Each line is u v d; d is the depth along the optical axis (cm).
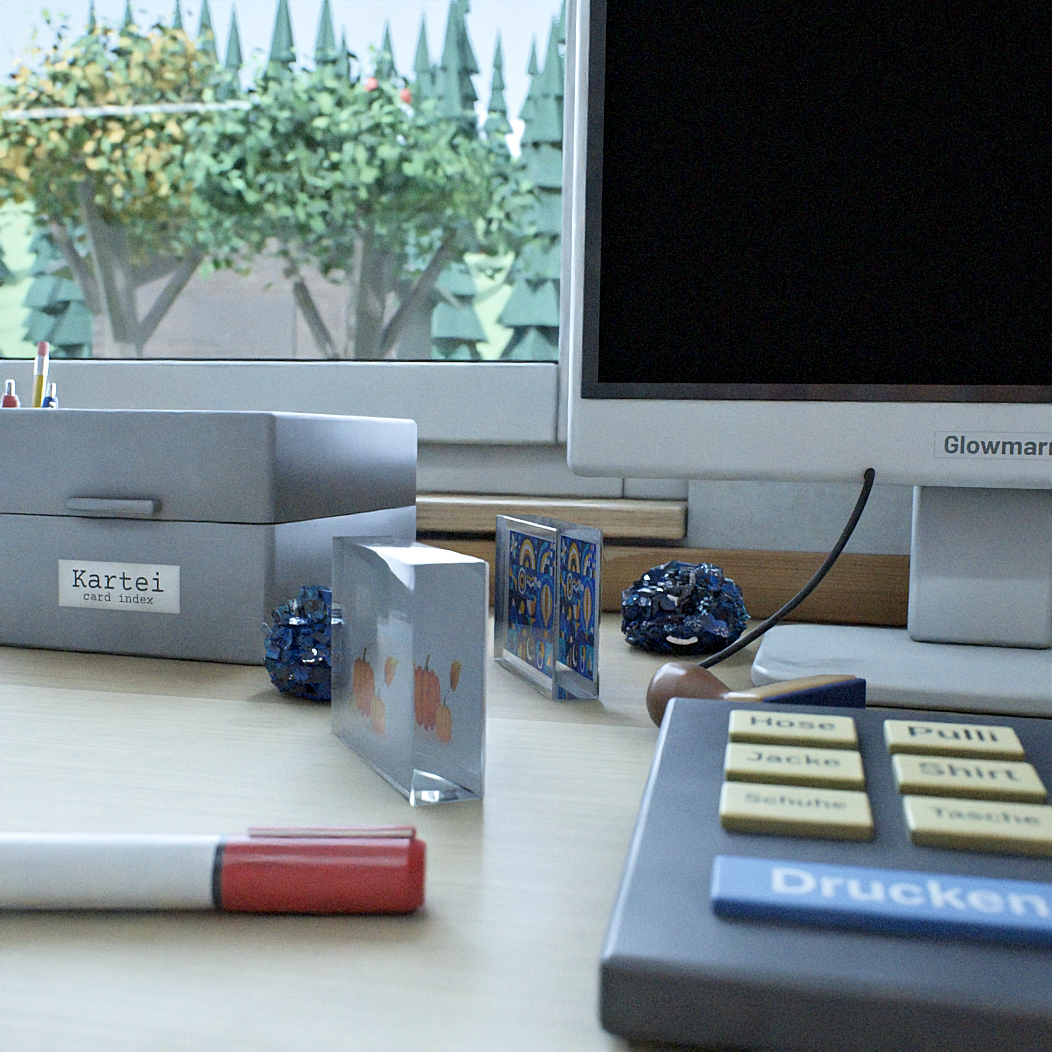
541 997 24.2
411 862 27.8
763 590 76.4
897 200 55.8
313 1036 22.5
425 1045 22.2
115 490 59.7
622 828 34.9
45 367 82.1
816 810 27.3
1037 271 54.5
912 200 55.6
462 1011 23.6
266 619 58.0
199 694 51.8
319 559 62.8
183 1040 22.3
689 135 58.0
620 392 59.8
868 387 56.7
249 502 57.7
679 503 81.5
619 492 86.2
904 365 56.2
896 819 27.7
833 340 57.0
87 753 42.0
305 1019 23.1
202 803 36.5
